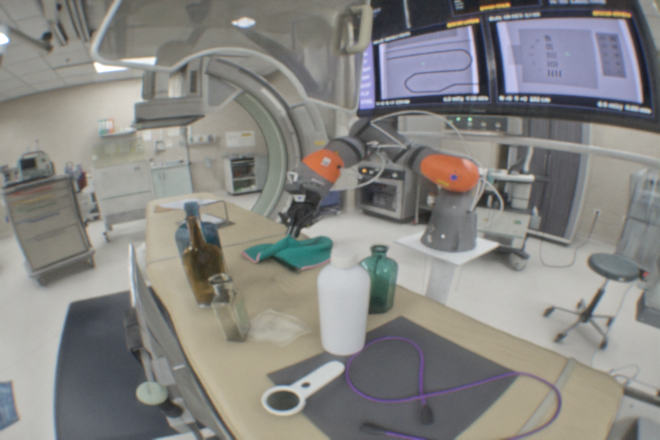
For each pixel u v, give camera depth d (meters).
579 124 1.951
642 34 0.262
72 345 1.076
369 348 0.390
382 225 3.364
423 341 0.397
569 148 0.670
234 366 0.348
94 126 3.554
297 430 0.236
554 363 0.292
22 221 1.469
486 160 2.895
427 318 0.463
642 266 1.516
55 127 3.089
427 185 3.383
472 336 0.398
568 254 2.266
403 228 3.239
